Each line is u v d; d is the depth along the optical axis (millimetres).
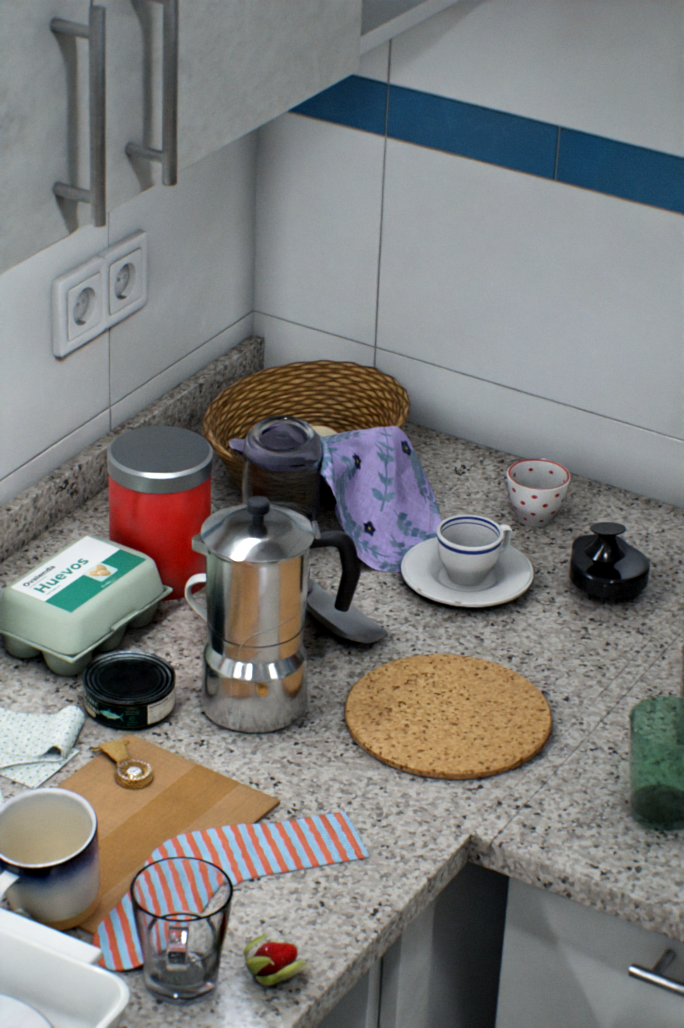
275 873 2146
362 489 2615
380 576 2560
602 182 2583
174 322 2745
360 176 2735
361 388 2793
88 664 2346
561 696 2389
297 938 2074
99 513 2645
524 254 2669
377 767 2282
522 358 2727
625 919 2153
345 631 2468
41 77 1826
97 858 2054
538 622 2498
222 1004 2001
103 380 2654
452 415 2808
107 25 1879
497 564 2568
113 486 2469
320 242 2800
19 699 2351
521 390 2746
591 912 2224
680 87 2491
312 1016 2014
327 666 2418
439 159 2673
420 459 2769
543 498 2623
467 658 2421
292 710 2322
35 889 2026
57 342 2546
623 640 2476
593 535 2576
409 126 2675
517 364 2733
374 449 2633
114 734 2310
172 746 2298
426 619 2495
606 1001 2260
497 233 2675
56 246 2504
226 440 2709
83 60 1866
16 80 1800
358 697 2358
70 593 2381
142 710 2305
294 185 2786
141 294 2653
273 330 2888
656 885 2151
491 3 2561
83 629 2358
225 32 2027
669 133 2519
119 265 2597
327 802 2235
